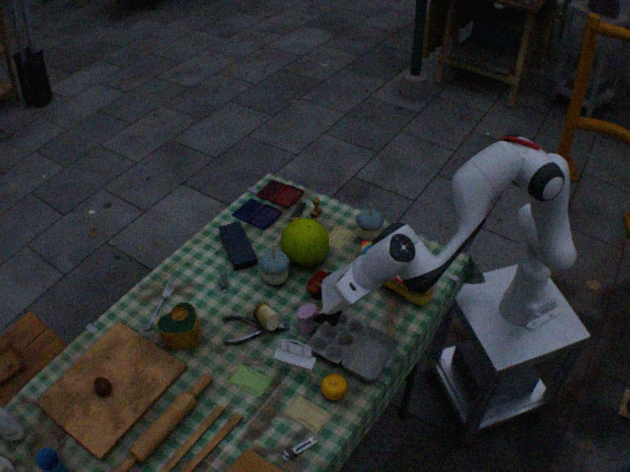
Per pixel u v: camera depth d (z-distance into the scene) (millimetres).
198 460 1250
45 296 2575
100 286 2637
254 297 1653
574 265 2749
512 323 1781
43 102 4000
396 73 4311
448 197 3157
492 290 1894
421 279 1318
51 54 4816
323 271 1688
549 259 1521
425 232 2939
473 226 1311
